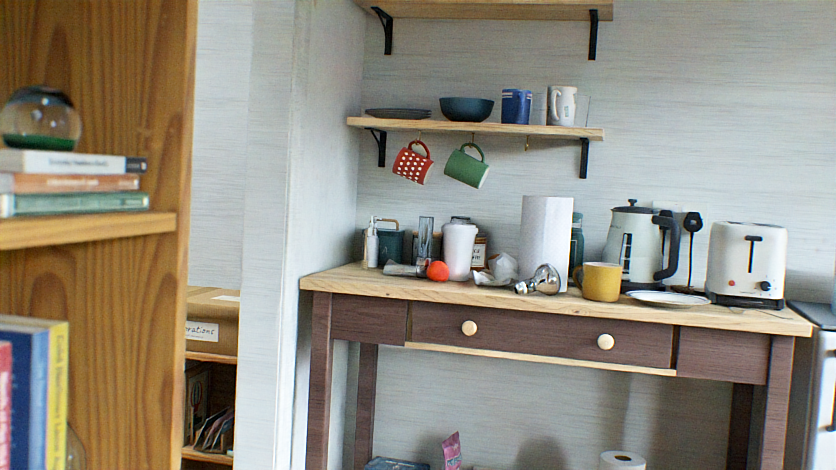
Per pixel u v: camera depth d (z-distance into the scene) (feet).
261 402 6.640
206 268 8.696
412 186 8.127
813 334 6.133
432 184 8.079
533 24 7.760
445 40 7.961
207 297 7.850
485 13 7.560
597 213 7.733
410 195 8.137
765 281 6.260
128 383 2.879
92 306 2.893
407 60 8.059
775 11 7.271
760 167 7.379
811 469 5.996
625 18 7.566
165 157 2.792
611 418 7.822
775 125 7.329
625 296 6.658
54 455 2.349
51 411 2.323
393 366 8.288
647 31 7.529
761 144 7.366
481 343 6.414
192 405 7.952
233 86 8.497
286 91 6.426
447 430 8.200
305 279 6.628
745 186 7.418
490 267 7.031
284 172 6.471
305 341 7.157
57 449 2.360
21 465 2.243
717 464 7.625
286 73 6.416
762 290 6.275
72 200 2.419
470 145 7.413
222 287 8.667
